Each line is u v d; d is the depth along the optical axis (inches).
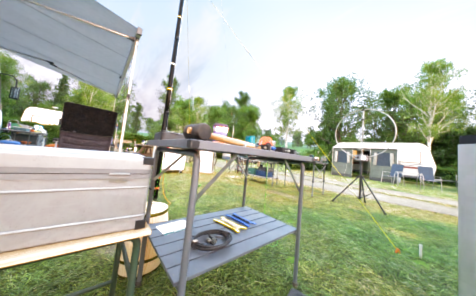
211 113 731.88
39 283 29.50
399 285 37.88
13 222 12.56
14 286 28.45
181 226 32.01
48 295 27.44
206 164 208.65
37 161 13.30
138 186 17.78
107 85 169.81
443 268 47.24
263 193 122.95
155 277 33.50
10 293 26.42
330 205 101.90
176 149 24.13
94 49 107.87
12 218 12.53
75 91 310.73
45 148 17.36
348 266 43.68
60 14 82.75
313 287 34.34
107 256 38.25
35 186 13.23
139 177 17.80
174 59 85.65
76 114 82.79
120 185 16.80
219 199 95.22
